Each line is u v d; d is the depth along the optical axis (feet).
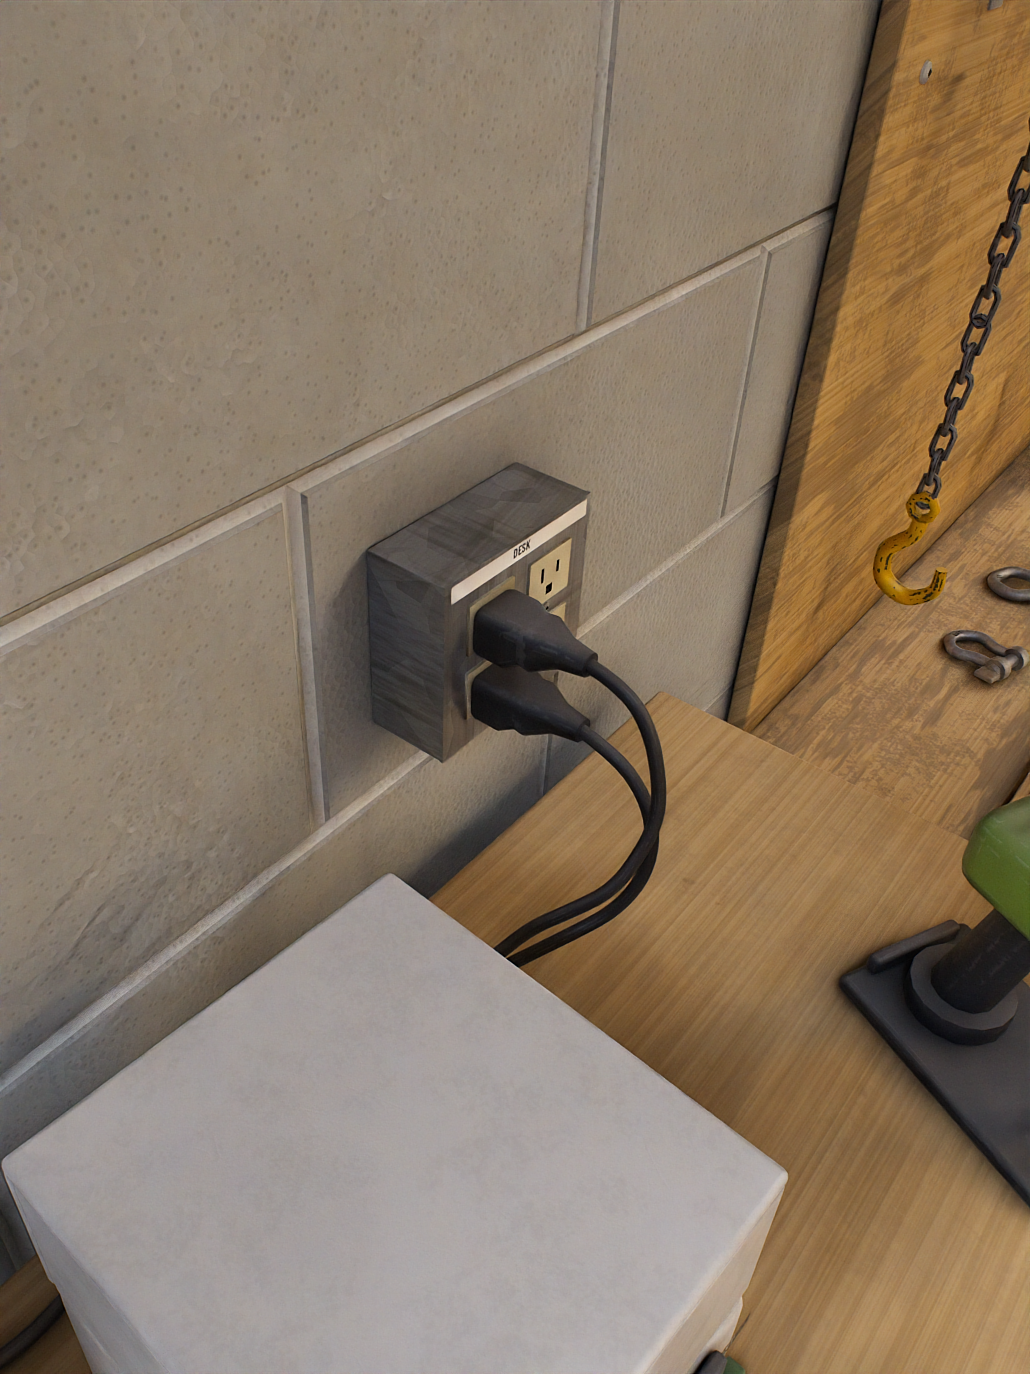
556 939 1.887
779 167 2.309
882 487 3.591
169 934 1.778
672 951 2.120
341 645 1.816
